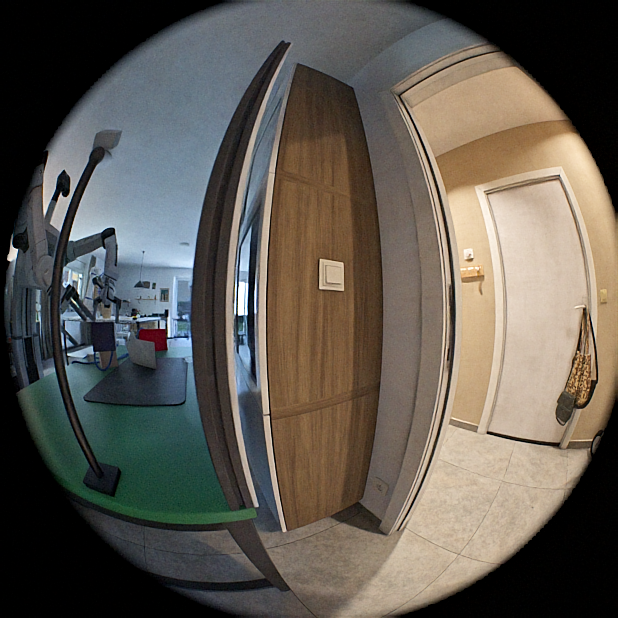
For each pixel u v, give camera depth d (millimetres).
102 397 242
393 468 524
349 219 581
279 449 445
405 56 295
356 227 594
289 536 449
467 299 1281
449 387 443
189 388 475
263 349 441
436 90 369
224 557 237
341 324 553
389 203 603
